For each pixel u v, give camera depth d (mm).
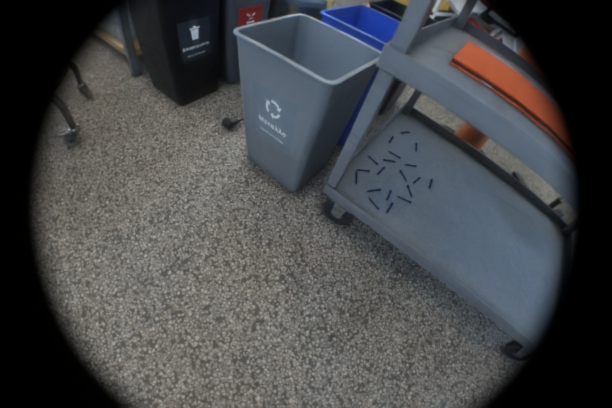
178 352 503
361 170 678
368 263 713
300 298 623
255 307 590
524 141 275
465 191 725
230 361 516
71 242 571
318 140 602
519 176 1096
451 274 557
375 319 629
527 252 645
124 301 533
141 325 515
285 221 735
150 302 546
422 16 266
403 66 318
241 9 798
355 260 710
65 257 547
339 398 514
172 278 586
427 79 309
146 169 737
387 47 314
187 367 491
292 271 657
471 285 551
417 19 272
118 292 540
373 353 581
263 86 542
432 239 601
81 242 578
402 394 537
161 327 523
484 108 285
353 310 631
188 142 827
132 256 592
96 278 543
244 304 589
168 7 597
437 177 731
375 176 680
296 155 639
